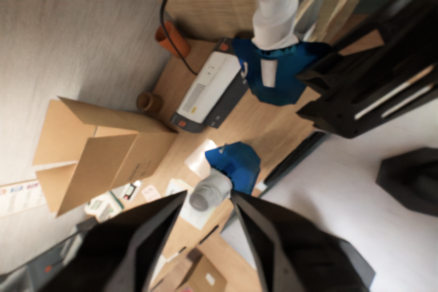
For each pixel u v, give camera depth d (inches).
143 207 2.73
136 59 16.58
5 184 15.30
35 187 17.80
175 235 17.44
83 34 12.09
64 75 12.95
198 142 16.27
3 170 14.42
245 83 13.25
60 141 14.27
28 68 11.15
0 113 11.66
